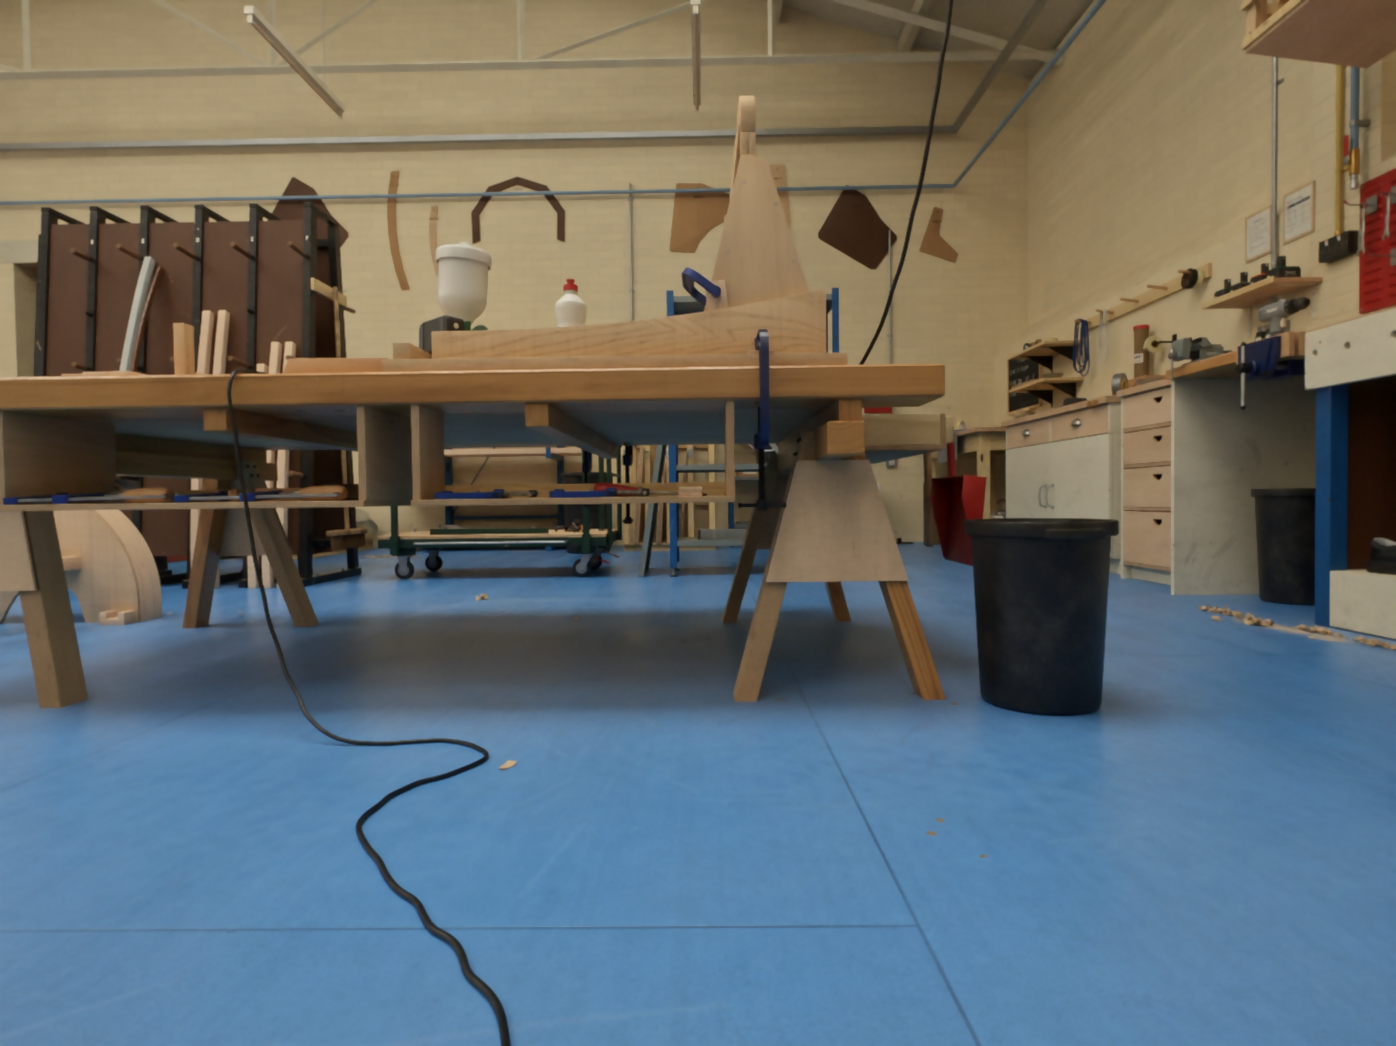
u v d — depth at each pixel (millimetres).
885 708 1494
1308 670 1765
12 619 2828
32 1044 590
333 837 949
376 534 6944
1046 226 6441
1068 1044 576
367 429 1497
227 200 6822
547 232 6858
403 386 1472
